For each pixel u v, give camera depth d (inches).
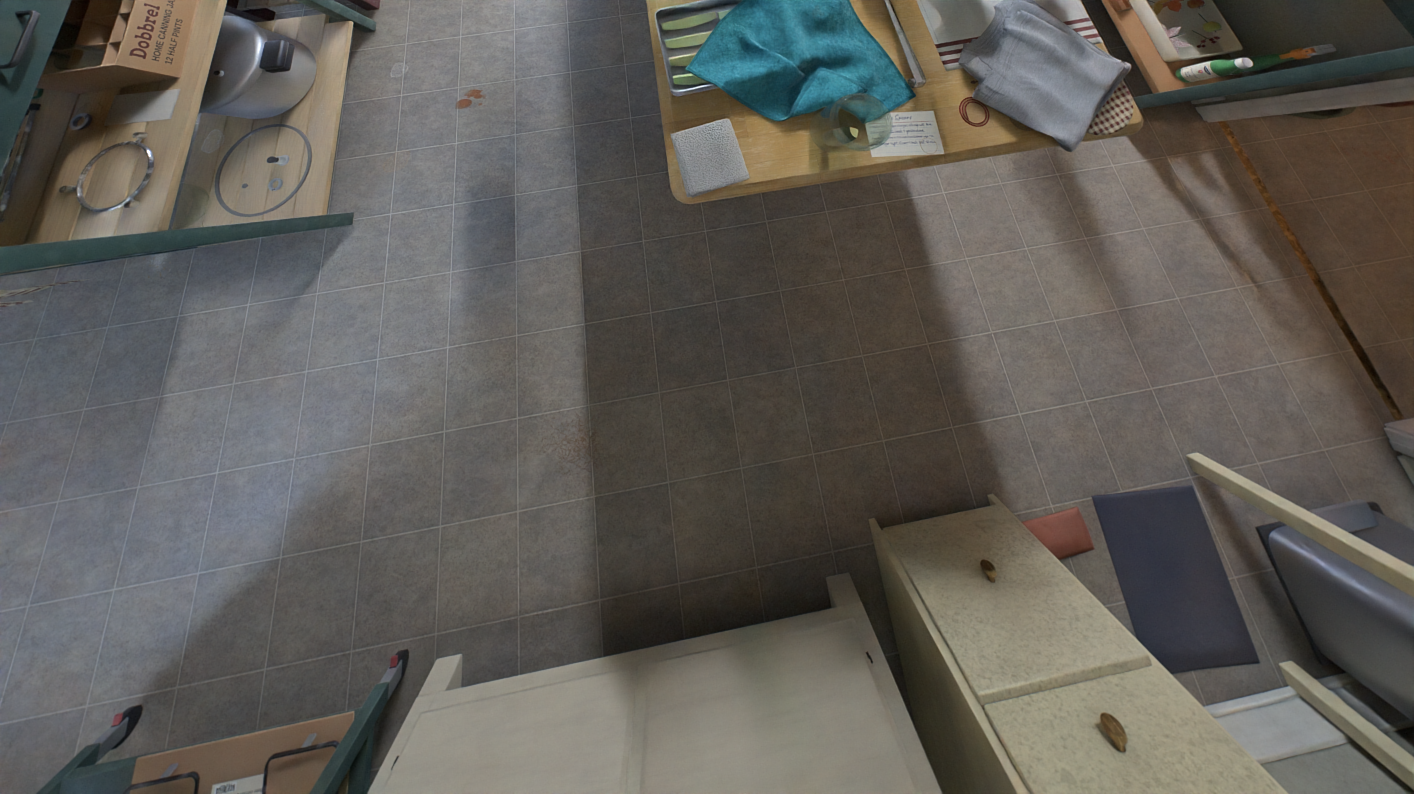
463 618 38.32
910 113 24.49
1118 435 43.20
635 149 53.07
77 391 44.09
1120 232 49.94
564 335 46.04
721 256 48.84
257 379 44.53
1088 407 44.00
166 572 39.30
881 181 51.85
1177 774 22.00
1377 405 44.18
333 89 50.76
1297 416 43.82
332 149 48.47
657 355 45.43
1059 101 23.54
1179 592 39.05
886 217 50.40
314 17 54.09
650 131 53.87
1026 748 23.75
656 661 34.03
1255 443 43.02
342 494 41.30
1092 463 42.40
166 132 34.07
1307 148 53.49
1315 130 54.30
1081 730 24.12
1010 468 42.23
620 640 37.87
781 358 45.39
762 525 40.64
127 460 42.14
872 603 38.78
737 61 24.73
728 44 24.99
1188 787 21.53
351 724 32.15
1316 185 51.92
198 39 36.91
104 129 34.14
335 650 37.57
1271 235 49.90
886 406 43.96
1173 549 40.11
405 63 56.93
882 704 29.17
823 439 42.97
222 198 46.38
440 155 52.70
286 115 49.63
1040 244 49.44
